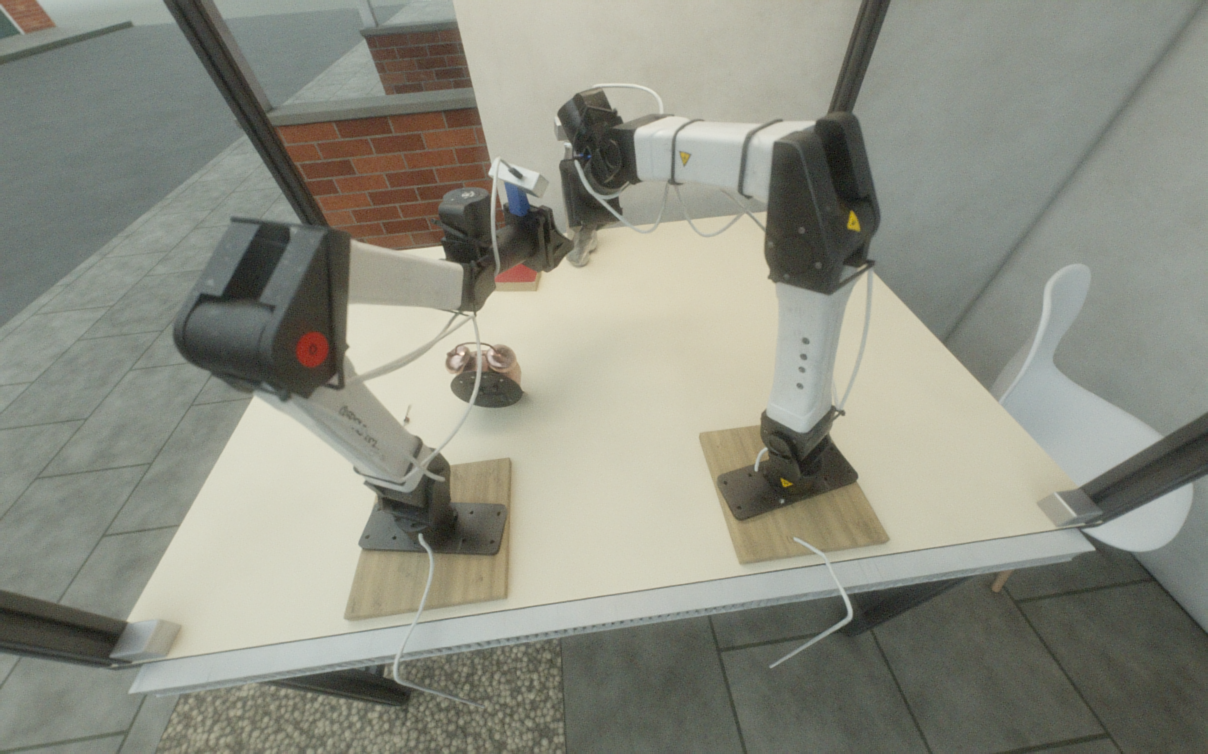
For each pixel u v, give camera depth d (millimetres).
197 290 308
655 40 949
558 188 1165
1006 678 1128
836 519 585
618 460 684
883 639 1199
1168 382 1184
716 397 761
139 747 1117
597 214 669
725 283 984
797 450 524
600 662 1195
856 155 362
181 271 2697
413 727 1119
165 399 1955
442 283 481
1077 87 1145
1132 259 1226
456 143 1861
